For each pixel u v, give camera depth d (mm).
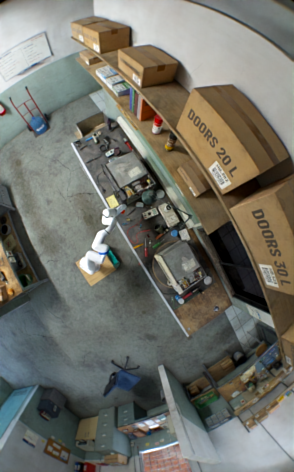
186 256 1744
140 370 2834
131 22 473
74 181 2807
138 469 1072
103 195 1965
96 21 482
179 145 1082
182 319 2028
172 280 1711
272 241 567
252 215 609
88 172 1951
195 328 2043
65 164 2794
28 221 2700
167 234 2029
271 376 2075
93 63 1021
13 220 2662
